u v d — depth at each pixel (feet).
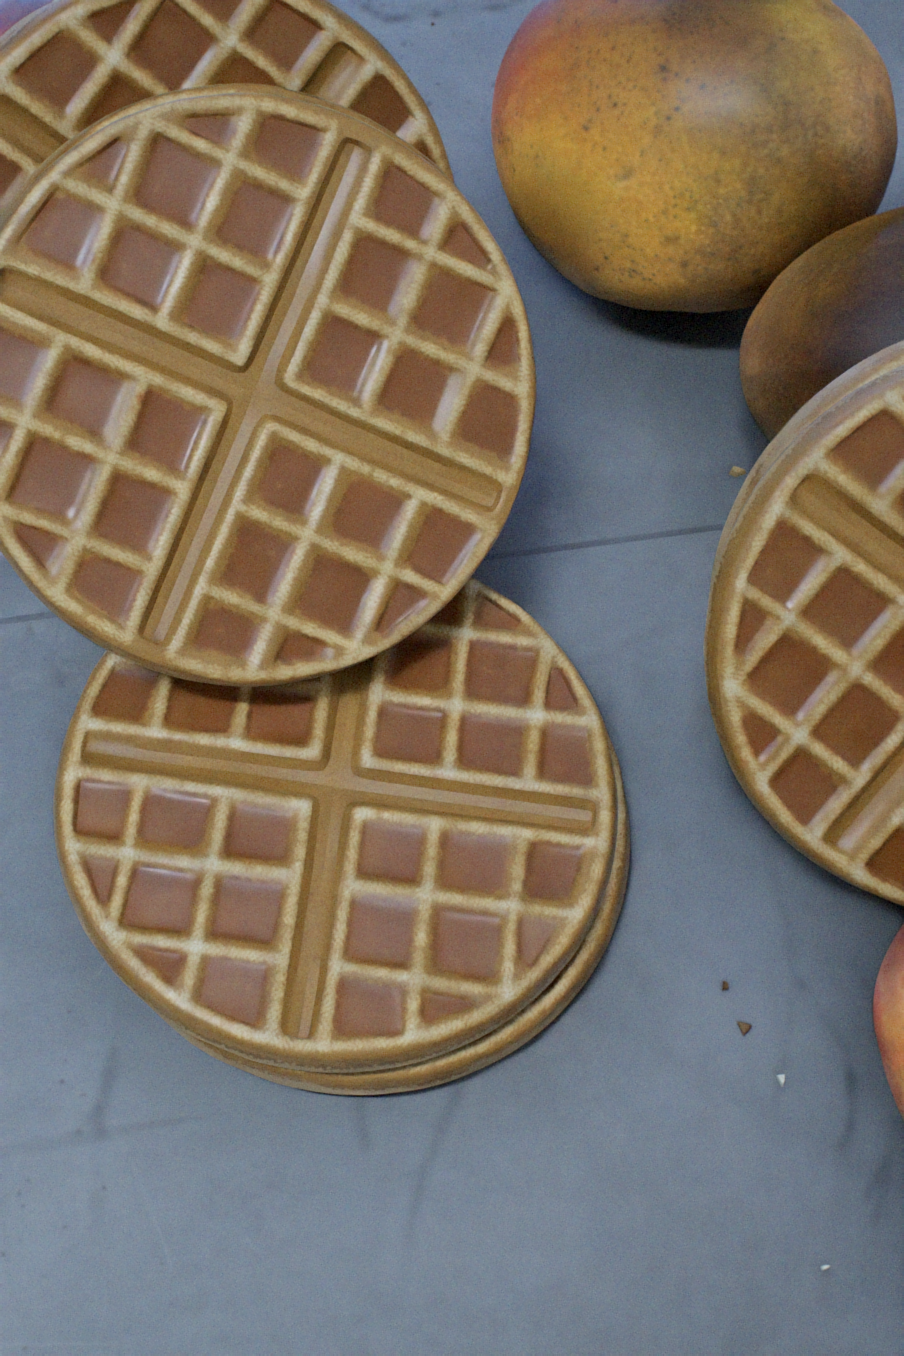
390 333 1.810
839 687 1.793
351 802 1.874
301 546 1.816
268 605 1.815
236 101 1.760
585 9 2.046
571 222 2.086
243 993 1.774
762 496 1.758
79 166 1.741
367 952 1.794
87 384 1.767
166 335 1.775
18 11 2.031
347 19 1.882
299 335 1.798
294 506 1.816
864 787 1.825
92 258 1.750
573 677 1.925
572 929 1.800
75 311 1.766
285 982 1.777
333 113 1.780
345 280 1.802
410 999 1.767
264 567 1.815
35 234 1.743
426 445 1.829
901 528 1.753
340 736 1.907
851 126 1.949
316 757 1.883
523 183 2.120
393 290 1.812
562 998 1.842
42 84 1.832
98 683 1.919
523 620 1.956
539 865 1.837
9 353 1.749
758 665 1.791
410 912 1.811
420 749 1.894
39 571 1.770
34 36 1.809
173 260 1.769
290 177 1.781
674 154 1.976
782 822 1.830
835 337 1.887
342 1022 1.760
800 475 1.739
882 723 1.806
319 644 1.831
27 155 1.852
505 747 1.894
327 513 1.815
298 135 1.780
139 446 1.782
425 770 1.876
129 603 1.794
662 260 2.057
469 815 1.866
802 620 1.777
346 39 1.882
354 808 1.858
